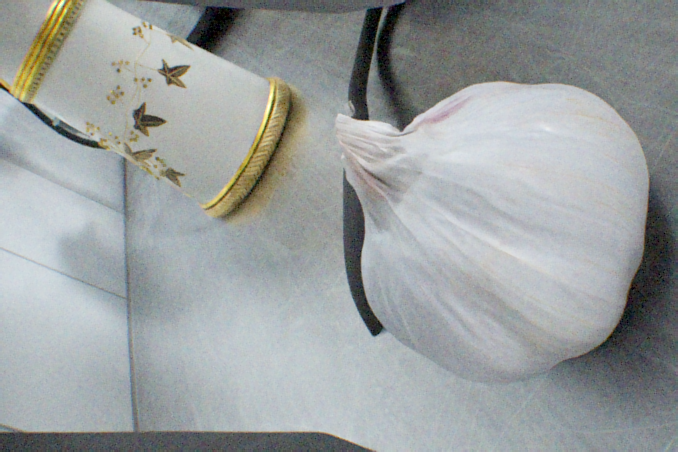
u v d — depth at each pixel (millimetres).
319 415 162
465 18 194
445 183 88
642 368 98
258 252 242
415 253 89
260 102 279
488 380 93
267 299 217
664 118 117
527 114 91
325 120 246
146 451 69
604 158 89
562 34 153
